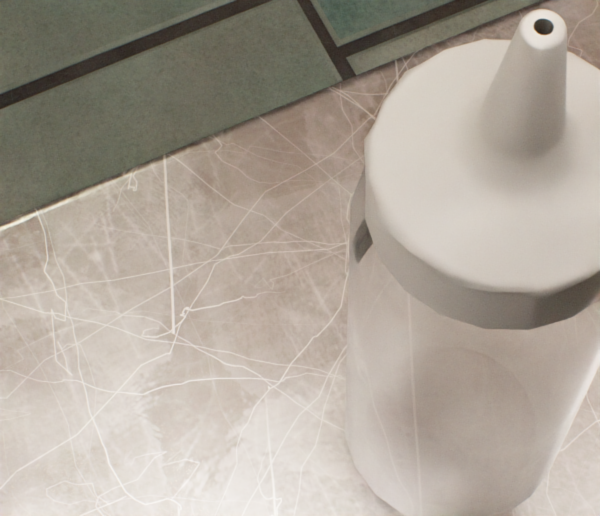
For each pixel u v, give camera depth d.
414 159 0.254
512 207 0.249
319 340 0.403
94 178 1.369
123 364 0.398
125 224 0.415
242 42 1.433
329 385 0.397
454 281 0.250
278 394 0.396
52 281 0.408
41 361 0.398
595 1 0.449
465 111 0.253
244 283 0.409
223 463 0.388
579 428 0.394
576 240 0.250
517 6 1.456
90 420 0.392
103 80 1.412
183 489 0.385
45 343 0.400
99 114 1.397
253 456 0.389
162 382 0.397
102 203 0.418
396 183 0.254
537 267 0.248
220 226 0.416
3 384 0.395
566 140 0.247
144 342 0.401
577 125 0.254
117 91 1.407
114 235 0.414
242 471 0.387
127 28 1.436
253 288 0.408
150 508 0.383
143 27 1.437
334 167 0.424
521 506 0.385
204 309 0.405
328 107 0.432
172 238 0.414
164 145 1.385
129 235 0.414
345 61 1.430
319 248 0.414
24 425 0.391
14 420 0.391
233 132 0.428
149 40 1.436
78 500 0.383
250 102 1.405
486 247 0.249
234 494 0.385
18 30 1.433
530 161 0.244
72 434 0.390
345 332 0.404
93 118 1.395
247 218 0.417
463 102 0.256
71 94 1.405
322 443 0.391
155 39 1.436
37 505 0.382
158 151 1.382
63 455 0.388
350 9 1.451
